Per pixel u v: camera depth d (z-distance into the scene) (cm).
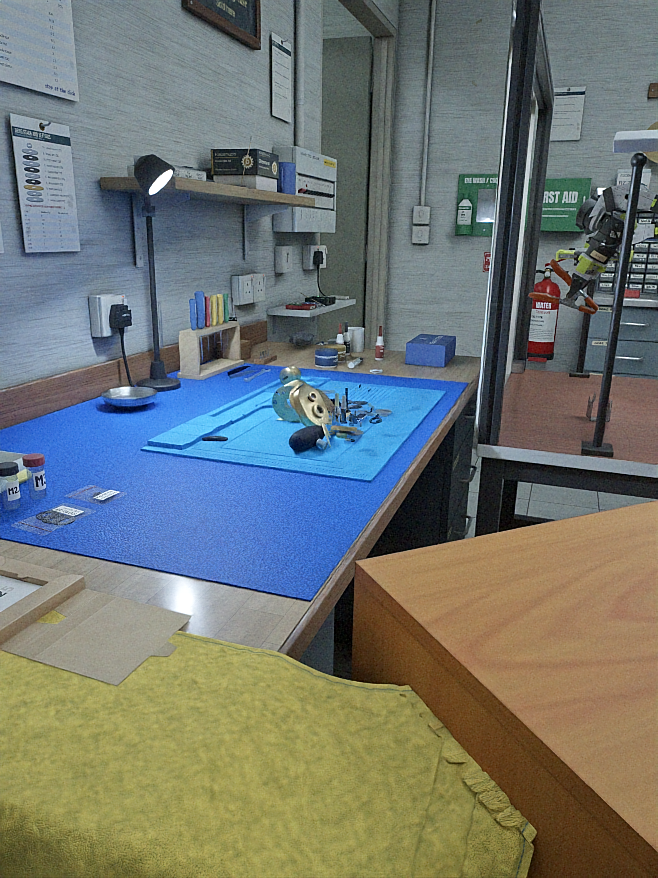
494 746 43.5
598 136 316.6
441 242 353.9
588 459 133.1
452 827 42.1
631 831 33.5
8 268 119.2
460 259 353.2
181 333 159.8
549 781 38.8
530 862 41.3
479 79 326.4
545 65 144.9
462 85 329.6
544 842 39.9
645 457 132.9
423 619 51.2
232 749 46.9
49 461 103.2
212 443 112.2
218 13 172.1
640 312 293.1
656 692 43.4
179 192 143.2
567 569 59.4
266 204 195.8
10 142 116.3
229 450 108.8
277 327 234.7
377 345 191.4
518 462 138.9
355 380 164.7
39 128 120.7
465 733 46.5
